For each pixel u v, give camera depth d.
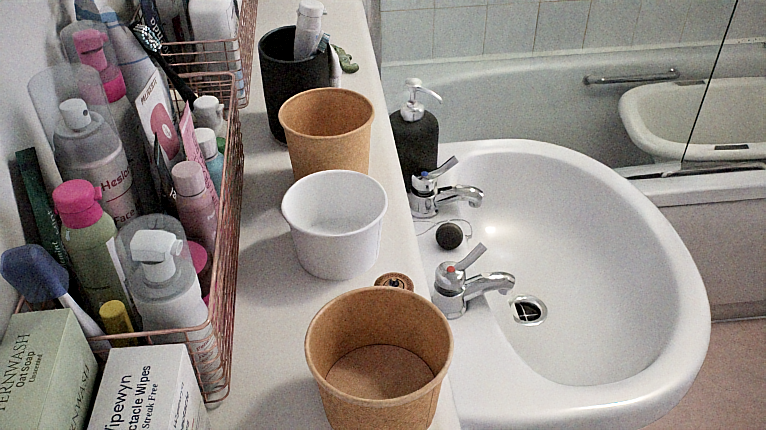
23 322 0.363
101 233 0.432
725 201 1.563
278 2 1.028
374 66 0.875
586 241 1.107
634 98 1.920
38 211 0.452
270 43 0.712
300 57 0.687
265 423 0.466
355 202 0.607
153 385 0.383
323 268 0.561
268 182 0.678
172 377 0.387
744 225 1.603
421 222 0.995
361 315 0.482
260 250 0.601
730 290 1.756
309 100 0.652
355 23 0.966
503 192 1.164
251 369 0.501
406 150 0.990
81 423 0.368
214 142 0.575
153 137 0.553
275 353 0.512
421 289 0.565
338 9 1.005
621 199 1.043
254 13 0.950
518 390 0.767
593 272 1.078
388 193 0.662
